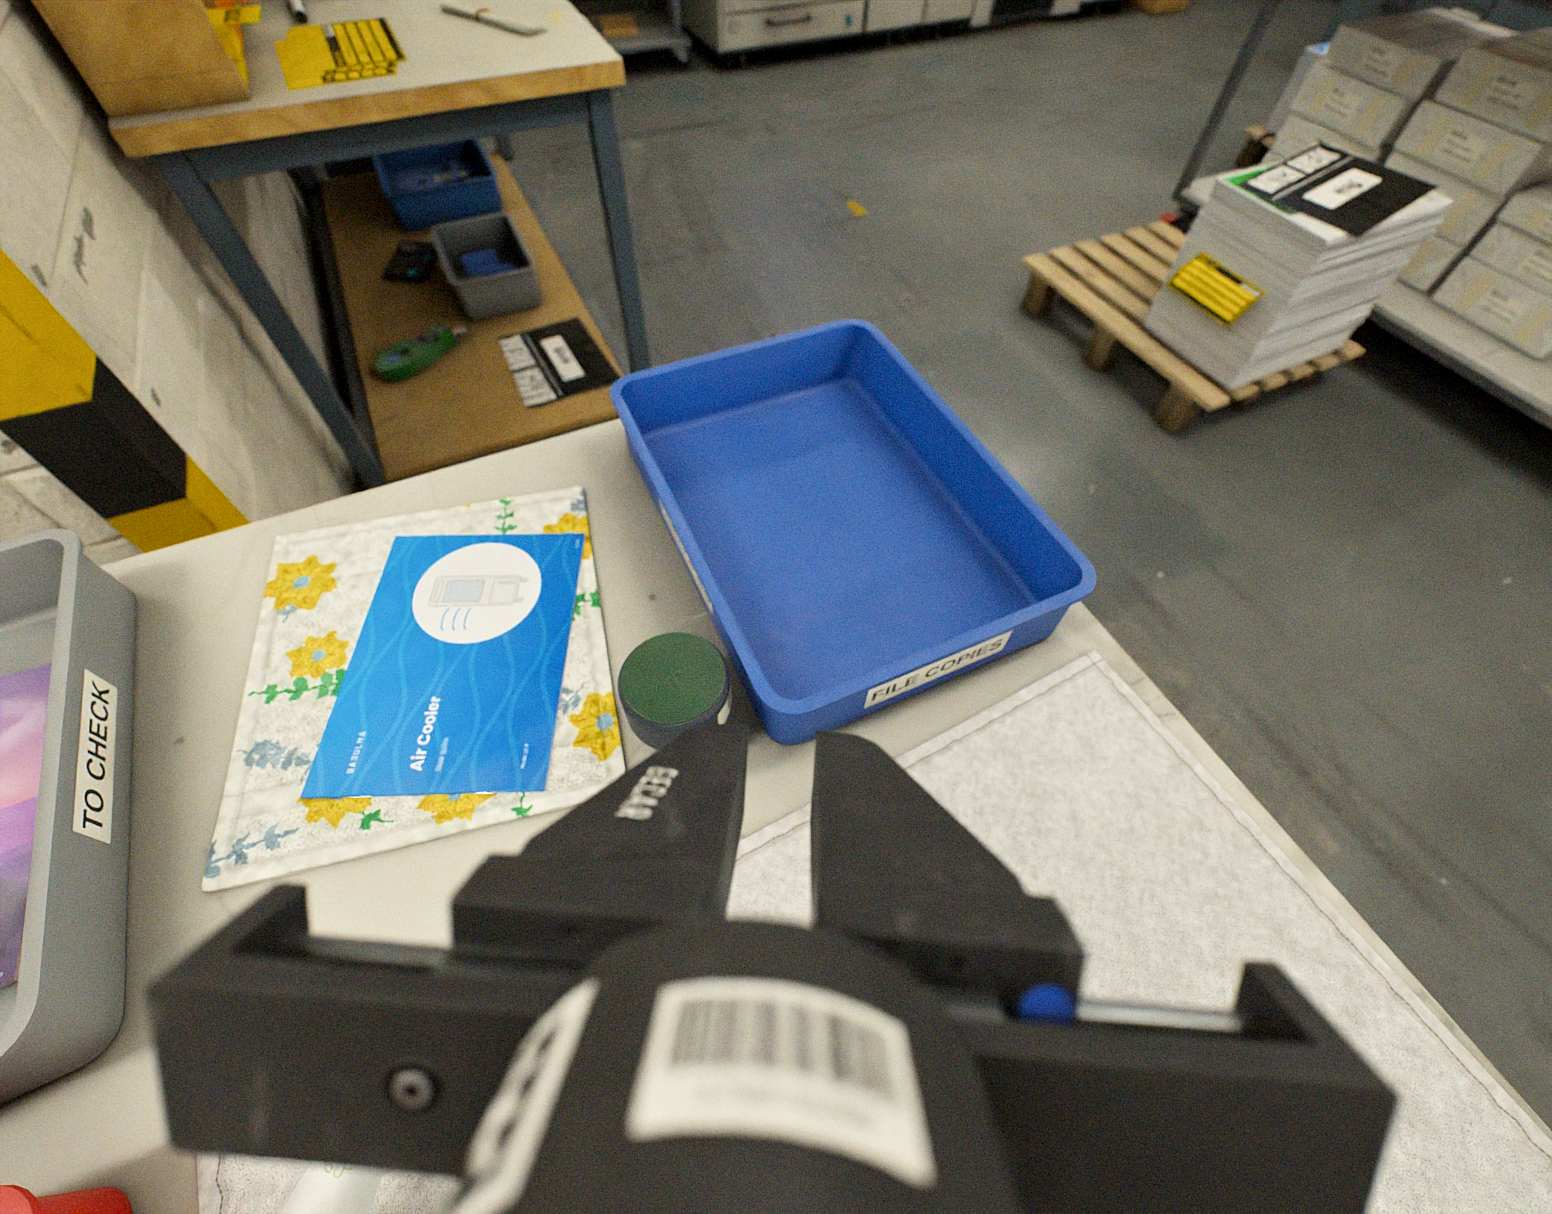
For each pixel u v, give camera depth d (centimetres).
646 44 323.3
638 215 255.1
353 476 157.1
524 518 55.3
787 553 53.9
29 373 62.0
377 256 194.3
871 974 7.3
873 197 267.7
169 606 50.1
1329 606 158.6
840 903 9.5
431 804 41.9
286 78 98.9
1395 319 193.8
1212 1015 9.4
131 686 45.6
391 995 8.3
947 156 290.4
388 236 200.7
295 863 39.7
